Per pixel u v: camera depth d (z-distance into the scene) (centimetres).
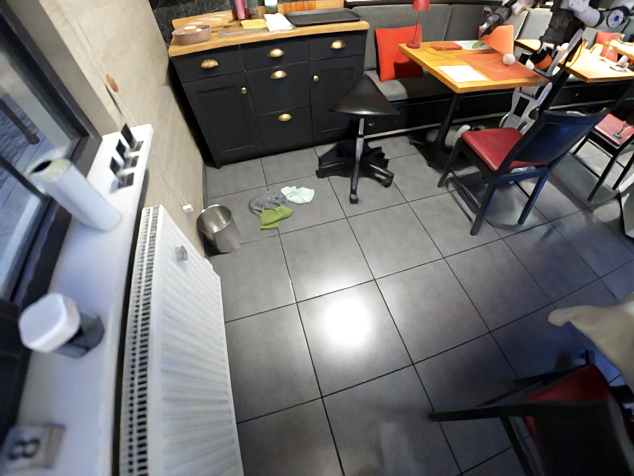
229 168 202.2
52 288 48.4
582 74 144.8
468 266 146.4
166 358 62.0
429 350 119.9
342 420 103.8
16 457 27.4
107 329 43.7
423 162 202.2
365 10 165.2
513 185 186.0
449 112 178.6
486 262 147.6
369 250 154.6
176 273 81.6
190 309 85.9
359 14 165.9
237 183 191.6
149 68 122.8
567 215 167.8
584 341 117.2
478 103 216.1
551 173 194.4
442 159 204.4
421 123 215.1
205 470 60.6
